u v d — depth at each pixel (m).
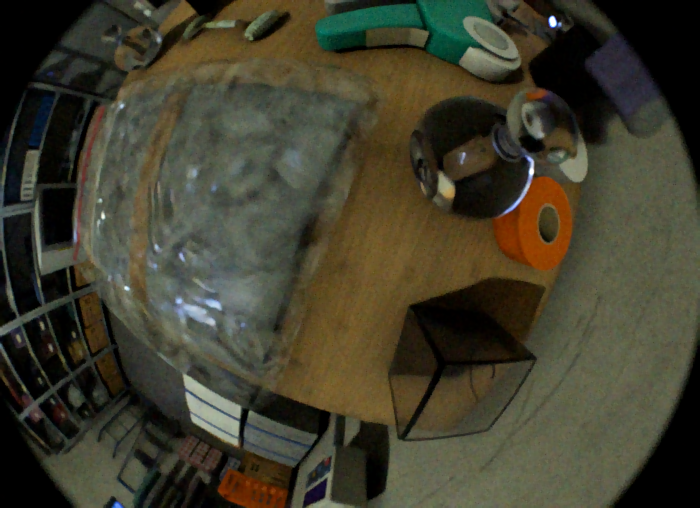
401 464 0.261
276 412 0.828
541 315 0.168
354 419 0.600
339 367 0.182
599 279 0.097
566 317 0.130
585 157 0.086
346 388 0.188
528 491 0.053
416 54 0.113
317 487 0.282
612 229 0.084
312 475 0.351
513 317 0.160
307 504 0.262
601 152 0.086
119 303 1.291
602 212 0.098
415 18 0.078
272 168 0.137
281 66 0.124
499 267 0.151
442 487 0.151
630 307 0.052
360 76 0.124
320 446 0.797
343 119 0.126
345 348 0.176
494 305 0.159
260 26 0.098
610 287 0.081
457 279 0.156
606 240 0.092
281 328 0.176
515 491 0.066
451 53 0.097
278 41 0.116
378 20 0.082
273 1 0.095
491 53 0.079
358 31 0.091
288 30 0.111
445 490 0.143
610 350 0.062
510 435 0.126
